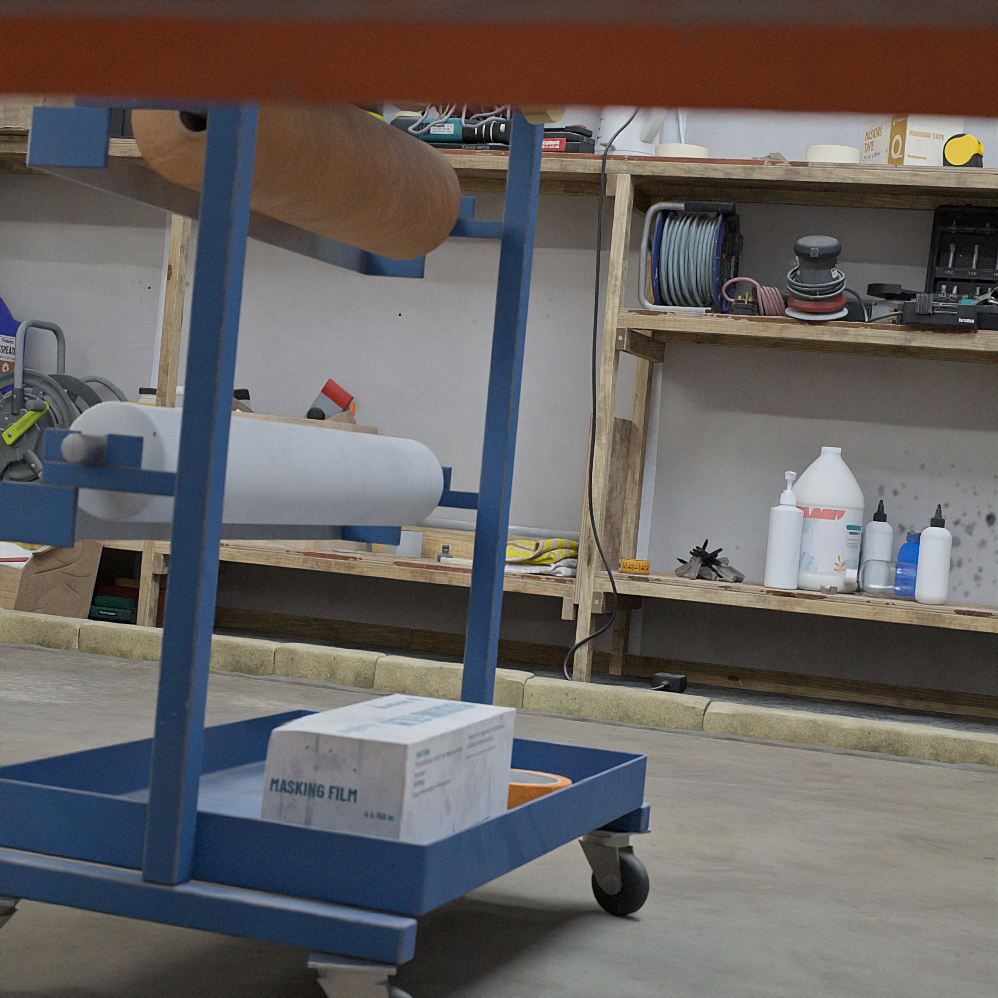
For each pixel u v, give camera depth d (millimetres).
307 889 1437
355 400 4616
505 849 1584
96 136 1480
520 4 314
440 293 4553
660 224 4132
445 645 4520
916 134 3962
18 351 4592
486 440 2065
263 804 1494
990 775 3394
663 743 3441
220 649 3894
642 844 2436
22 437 4582
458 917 1942
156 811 1443
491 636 2062
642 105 324
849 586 4066
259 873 1449
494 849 1557
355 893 1425
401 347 4582
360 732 1502
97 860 1492
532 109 332
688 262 4120
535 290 4481
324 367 4642
